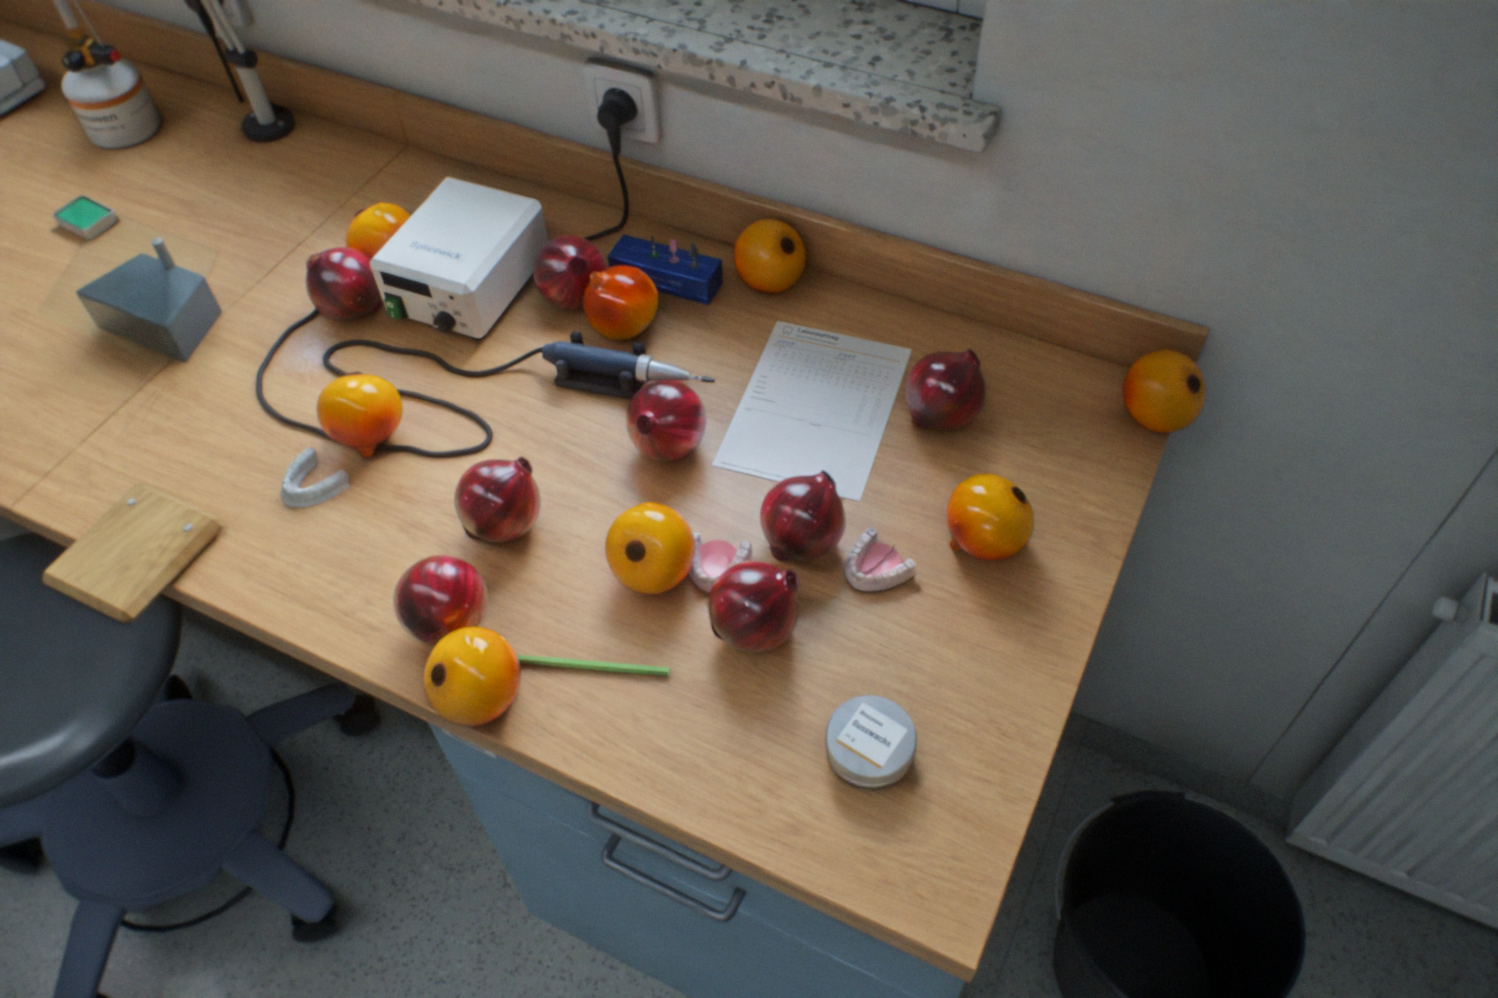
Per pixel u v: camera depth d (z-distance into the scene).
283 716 1.699
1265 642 1.429
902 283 1.244
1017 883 1.667
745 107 1.187
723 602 0.947
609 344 1.226
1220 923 1.544
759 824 0.899
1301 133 0.948
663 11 1.164
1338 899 1.643
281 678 1.900
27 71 1.504
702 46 1.123
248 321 1.260
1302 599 1.344
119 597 1.021
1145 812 1.483
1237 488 1.264
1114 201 1.073
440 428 1.159
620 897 1.270
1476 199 0.923
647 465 1.123
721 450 1.132
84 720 1.239
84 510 1.105
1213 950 1.569
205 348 1.236
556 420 1.162
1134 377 1.099
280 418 1.165
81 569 1.040
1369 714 1.370
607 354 1.164
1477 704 1.196
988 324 1.232
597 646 1.000
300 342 1.238
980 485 1.004
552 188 1.387
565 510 1.092
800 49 1.116
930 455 1.123
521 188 1.392
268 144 1.458
